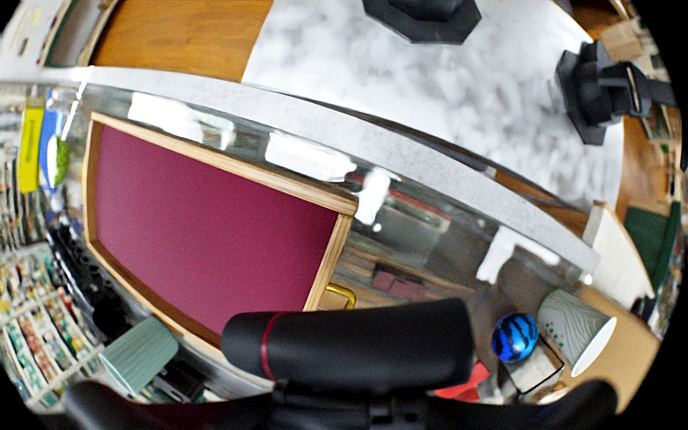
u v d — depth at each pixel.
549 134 0.240
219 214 0.203
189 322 0.228
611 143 0.195
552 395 0.177
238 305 0.217
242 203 0.197
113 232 0.243
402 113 0.279
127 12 1.174
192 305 0.231
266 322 0.075
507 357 0.142
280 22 0.280
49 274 0.943
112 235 0.244
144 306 1.430
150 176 0.212
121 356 0.156
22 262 0.597
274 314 0.080
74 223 1.385
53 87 0.961
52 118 0.280
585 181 0.232
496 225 0.497
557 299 0.153
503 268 0.408
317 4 0.267
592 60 0.149
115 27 1.222
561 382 0.196
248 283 0.210
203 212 0.206
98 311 0.232
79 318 0.882
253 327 0.074
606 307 0.102
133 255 0.239
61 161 0.231
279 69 0.293
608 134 0.195
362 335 0.059
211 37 1.113
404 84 0.272
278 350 0.064
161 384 0.218
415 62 0.264
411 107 0.276
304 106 0.194
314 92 0.292
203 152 0.170
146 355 0.190
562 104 0.223
